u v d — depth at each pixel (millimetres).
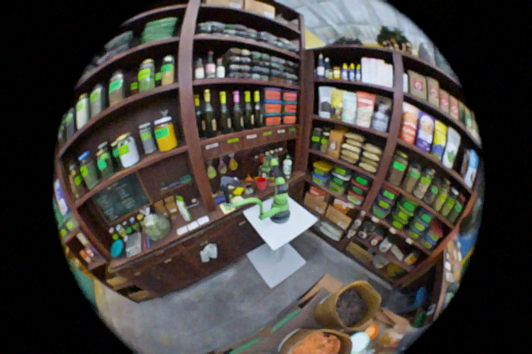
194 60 617
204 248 1050
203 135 865
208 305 961
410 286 599
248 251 1556
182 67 448
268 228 966
